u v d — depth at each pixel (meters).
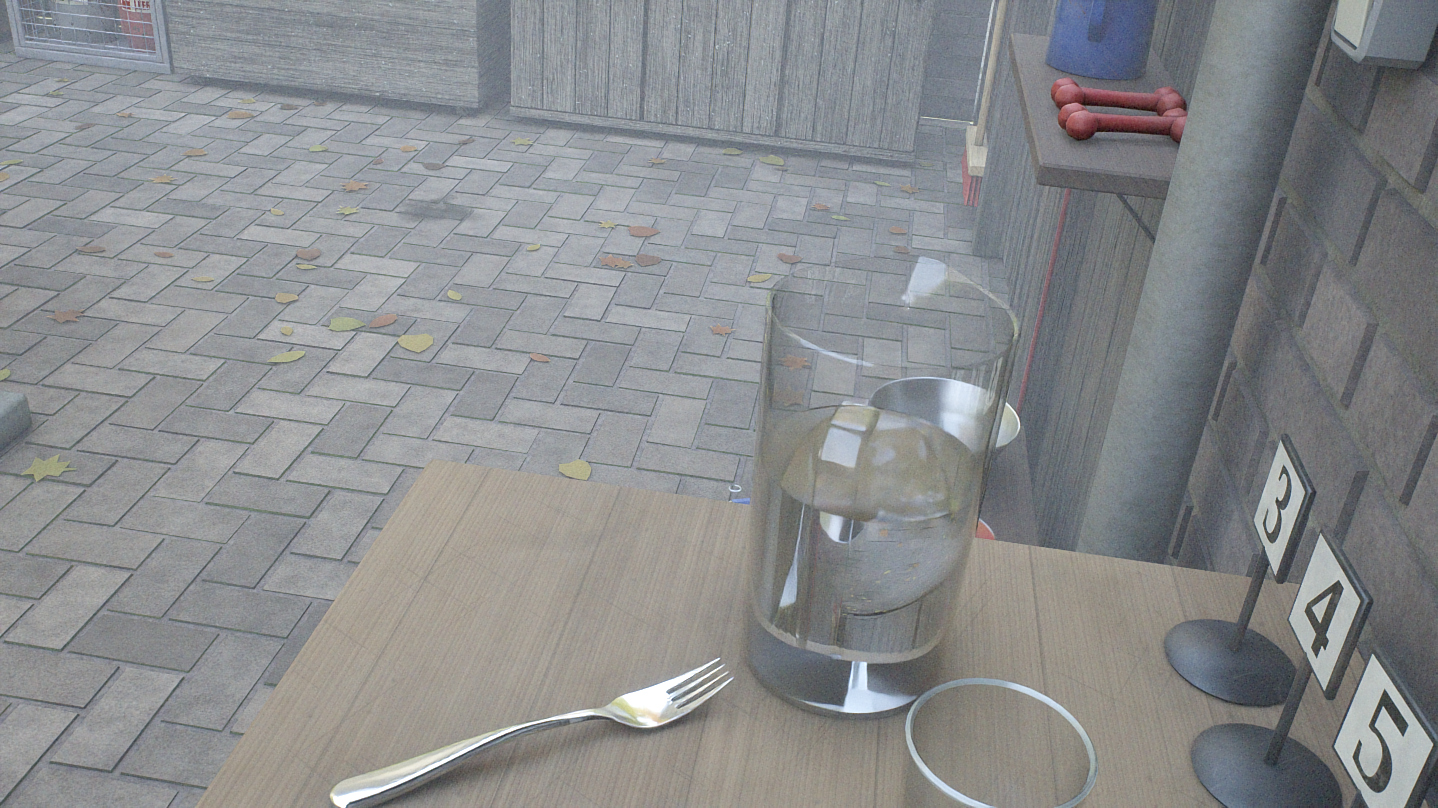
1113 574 0.756
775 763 0.603
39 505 2.249
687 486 2.453
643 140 4.303
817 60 4.092
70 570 2.104
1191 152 0.972
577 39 4.177
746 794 0.584
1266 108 0.929
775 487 0.596
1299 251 1.000
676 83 4.197
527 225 3.561
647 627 0.683
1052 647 0.693
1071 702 0.655
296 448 2.469
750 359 2.939
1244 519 1.057
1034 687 0.663
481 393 2.712
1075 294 2.150
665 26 4.114
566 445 2.553
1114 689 0.666
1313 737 0.645
